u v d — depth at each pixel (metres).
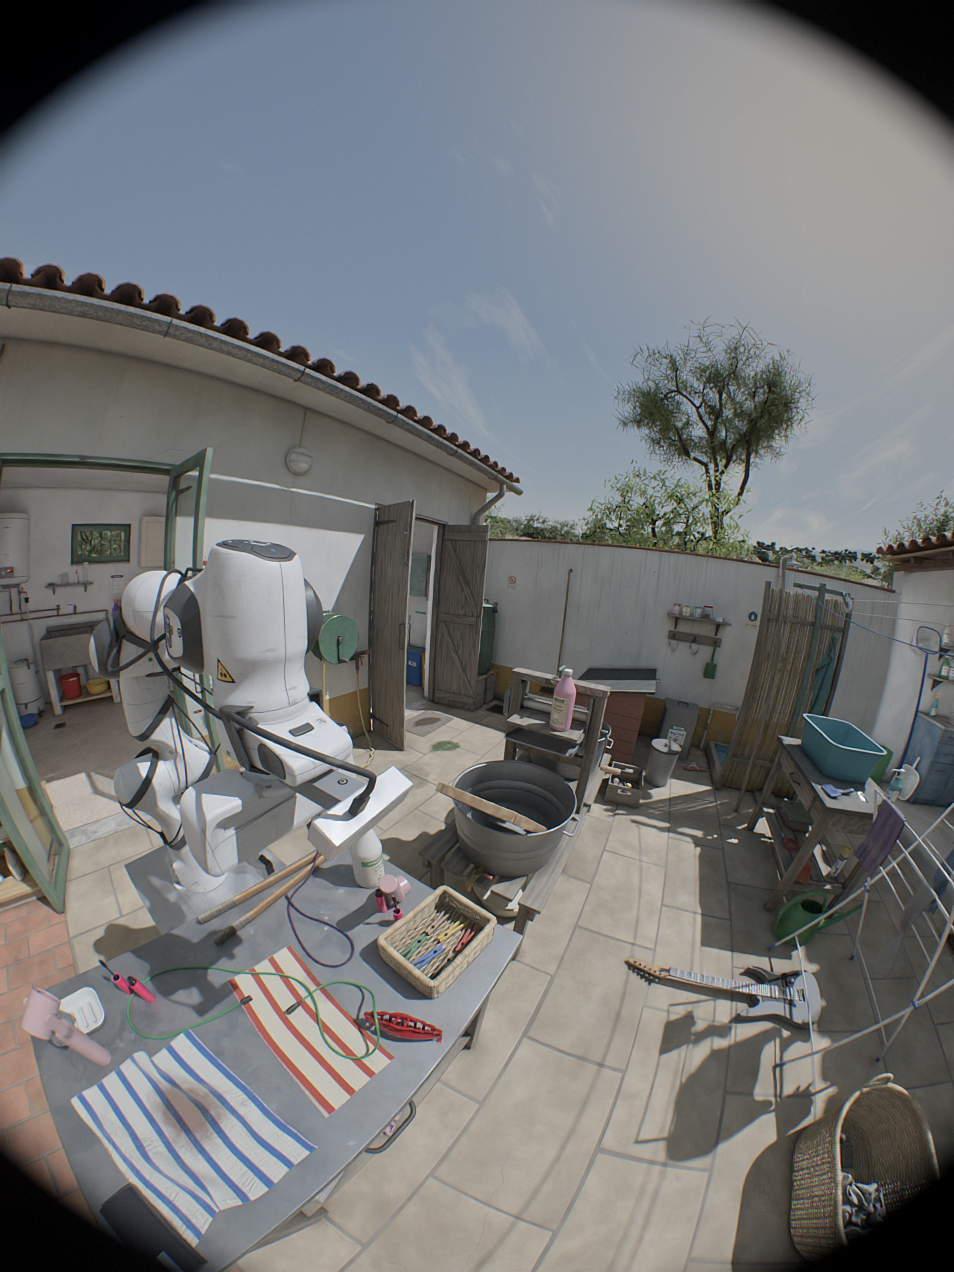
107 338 0.577
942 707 1.507
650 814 2.061
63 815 0.956
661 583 3.112
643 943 1.078
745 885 1.302
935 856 0.826
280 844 1.502
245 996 0.297
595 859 1.664
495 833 0.996
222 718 0.201
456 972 0.428
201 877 0.538
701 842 1.720
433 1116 0.388
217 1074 0.144
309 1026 0.286
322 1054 0.245
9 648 1.451
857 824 0.861
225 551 0.195
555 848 1.121
